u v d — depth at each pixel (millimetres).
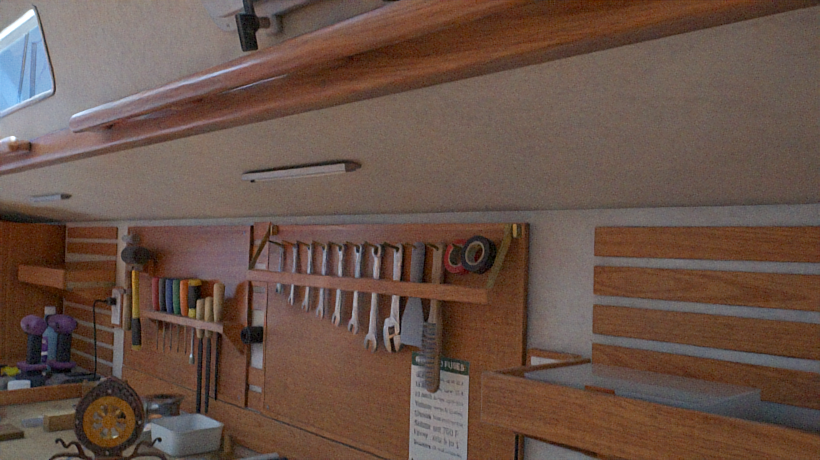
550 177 982
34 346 2498
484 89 700
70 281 2454
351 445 1521
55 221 3033
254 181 1297
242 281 1881
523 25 582
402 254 1420
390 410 1437
